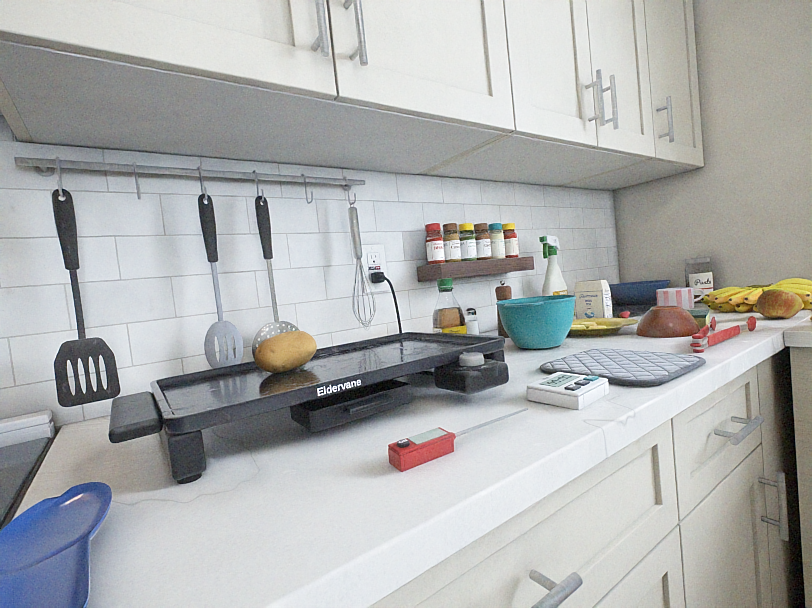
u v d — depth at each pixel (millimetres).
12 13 401
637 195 1570
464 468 362
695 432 637
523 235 1319
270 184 856
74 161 641
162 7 481
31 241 640
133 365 712
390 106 657
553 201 1415
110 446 527
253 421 569
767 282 1285
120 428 389
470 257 1088
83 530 307
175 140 695
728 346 710
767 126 1243
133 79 500
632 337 886
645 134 1147
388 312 1017
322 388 457
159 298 737
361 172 981
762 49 1233
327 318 923
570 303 830
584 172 1268
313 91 582
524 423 453
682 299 1248
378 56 652
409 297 1055
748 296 1043
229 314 804
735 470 712
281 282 864
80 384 617
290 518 311
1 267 620
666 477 562
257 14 544
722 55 1312
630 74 1120
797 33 1168
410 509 305
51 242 653
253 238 833
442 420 491
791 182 1214
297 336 609
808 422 791
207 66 501
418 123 735
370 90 633
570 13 961
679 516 584
